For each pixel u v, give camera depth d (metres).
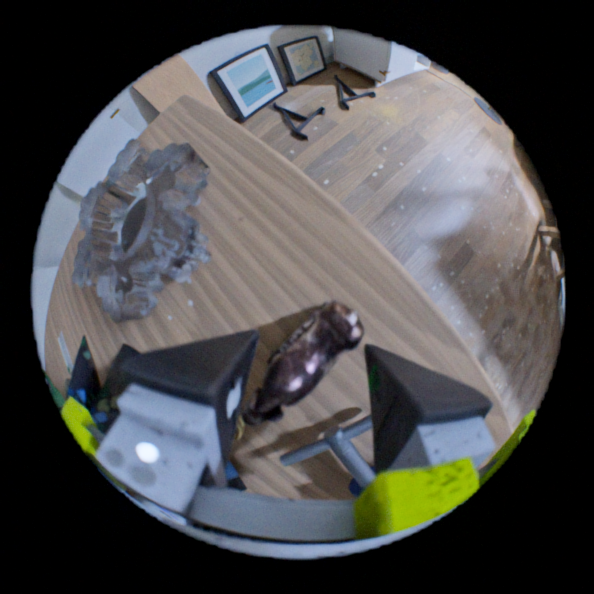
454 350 0.115
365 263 0.120
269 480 0.123
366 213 0.867
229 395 0.064
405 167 0.853
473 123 0.808
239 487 0.115
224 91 0.704
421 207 0.846
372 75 0.780
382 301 0.119
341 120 0.880
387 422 0.067
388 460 0.056
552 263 0.746
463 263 0.825
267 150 0.127
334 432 0.107
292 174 0.125
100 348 0.137
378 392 0.081
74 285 0.142
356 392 0.120
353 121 0.875
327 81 0.889
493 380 0.796
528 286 0.780
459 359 0.114
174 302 0.130
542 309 0.761
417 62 0.758
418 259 0.846
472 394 0.053
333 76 0.886
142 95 0.439
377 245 0.120
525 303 0.782
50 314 0.149
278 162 0.126
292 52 0.681
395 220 0.856
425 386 0.061
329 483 0.120
